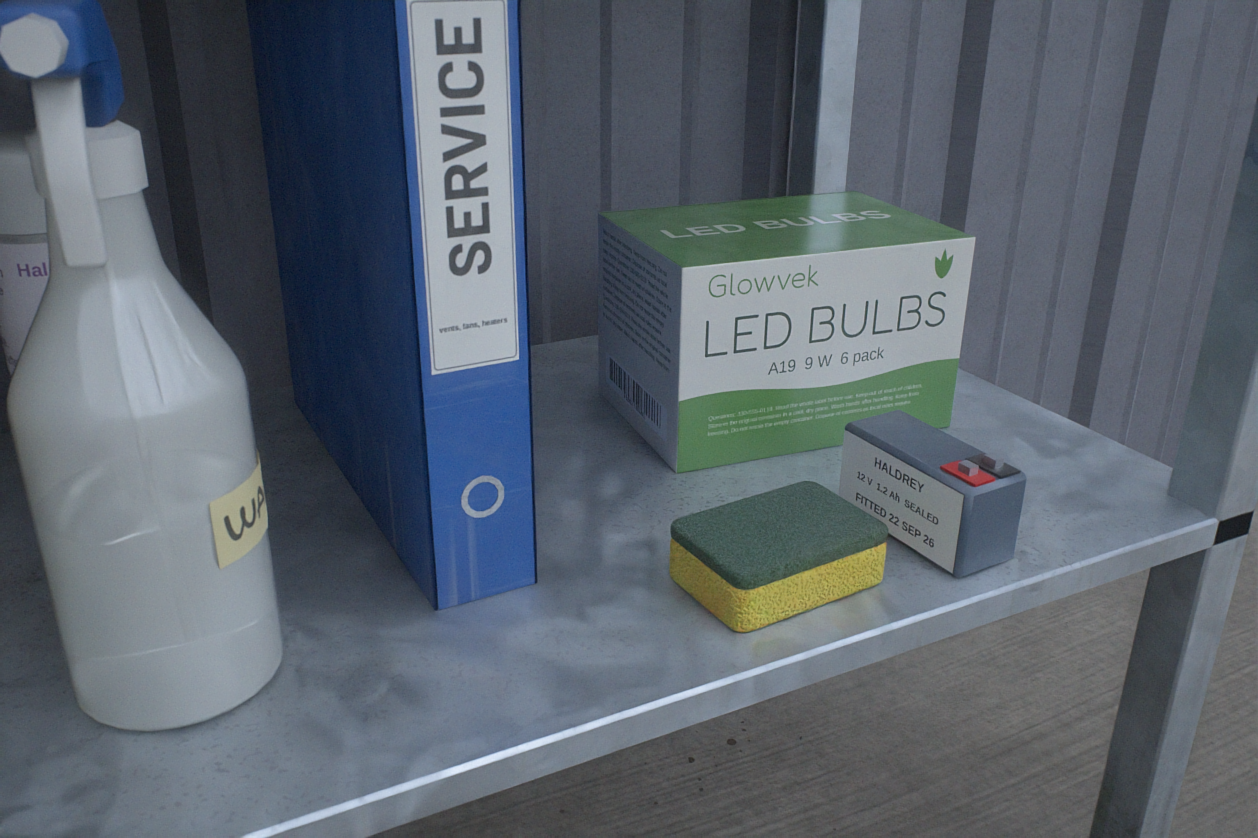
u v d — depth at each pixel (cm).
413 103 44.8
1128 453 71.1
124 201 40.4
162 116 72.5
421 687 48.8
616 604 54.9
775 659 50.9
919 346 71.0
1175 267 126.6
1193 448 63.8
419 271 47.5
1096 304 121.6
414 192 46.1
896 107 100.3
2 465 68.4
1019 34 103.8
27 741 45.5
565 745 46.3
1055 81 108.0
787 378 68.2
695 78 89.7
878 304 68.6
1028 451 71.2
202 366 42.5
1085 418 126.6
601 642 52.0
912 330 70.3
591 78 85.8
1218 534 63.9
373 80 46.8
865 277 67.5
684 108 90.3
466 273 48.5
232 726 46.4
